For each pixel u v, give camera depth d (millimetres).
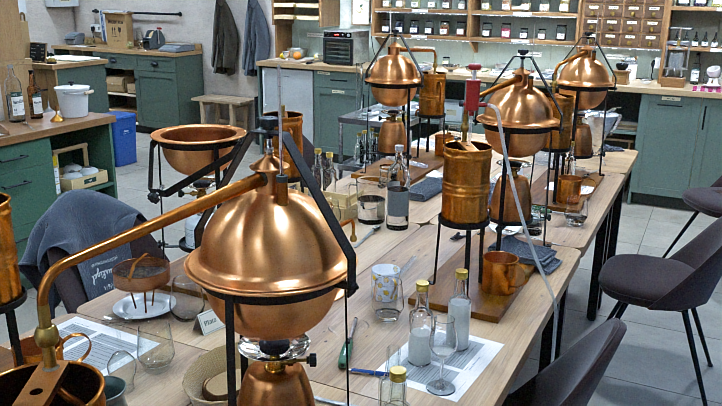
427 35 6162
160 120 7576
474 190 1854
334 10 6656
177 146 1859
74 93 3916
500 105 2138
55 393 740
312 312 1011
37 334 750
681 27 5115
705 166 5137
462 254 2264
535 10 5944
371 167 3331
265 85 6666
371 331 1795
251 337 1028
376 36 6375
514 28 6060
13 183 3553
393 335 1776
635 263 2993
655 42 5360
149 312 1872
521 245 2287
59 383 753
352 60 6282
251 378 1095
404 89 3038
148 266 1931
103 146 4153
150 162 1915
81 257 774
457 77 5773
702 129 5035
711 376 3038
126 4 7924
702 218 5135
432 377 1587
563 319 2536
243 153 1044
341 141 4117
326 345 1722
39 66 5998
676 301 2682
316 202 990
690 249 3014
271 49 7225
